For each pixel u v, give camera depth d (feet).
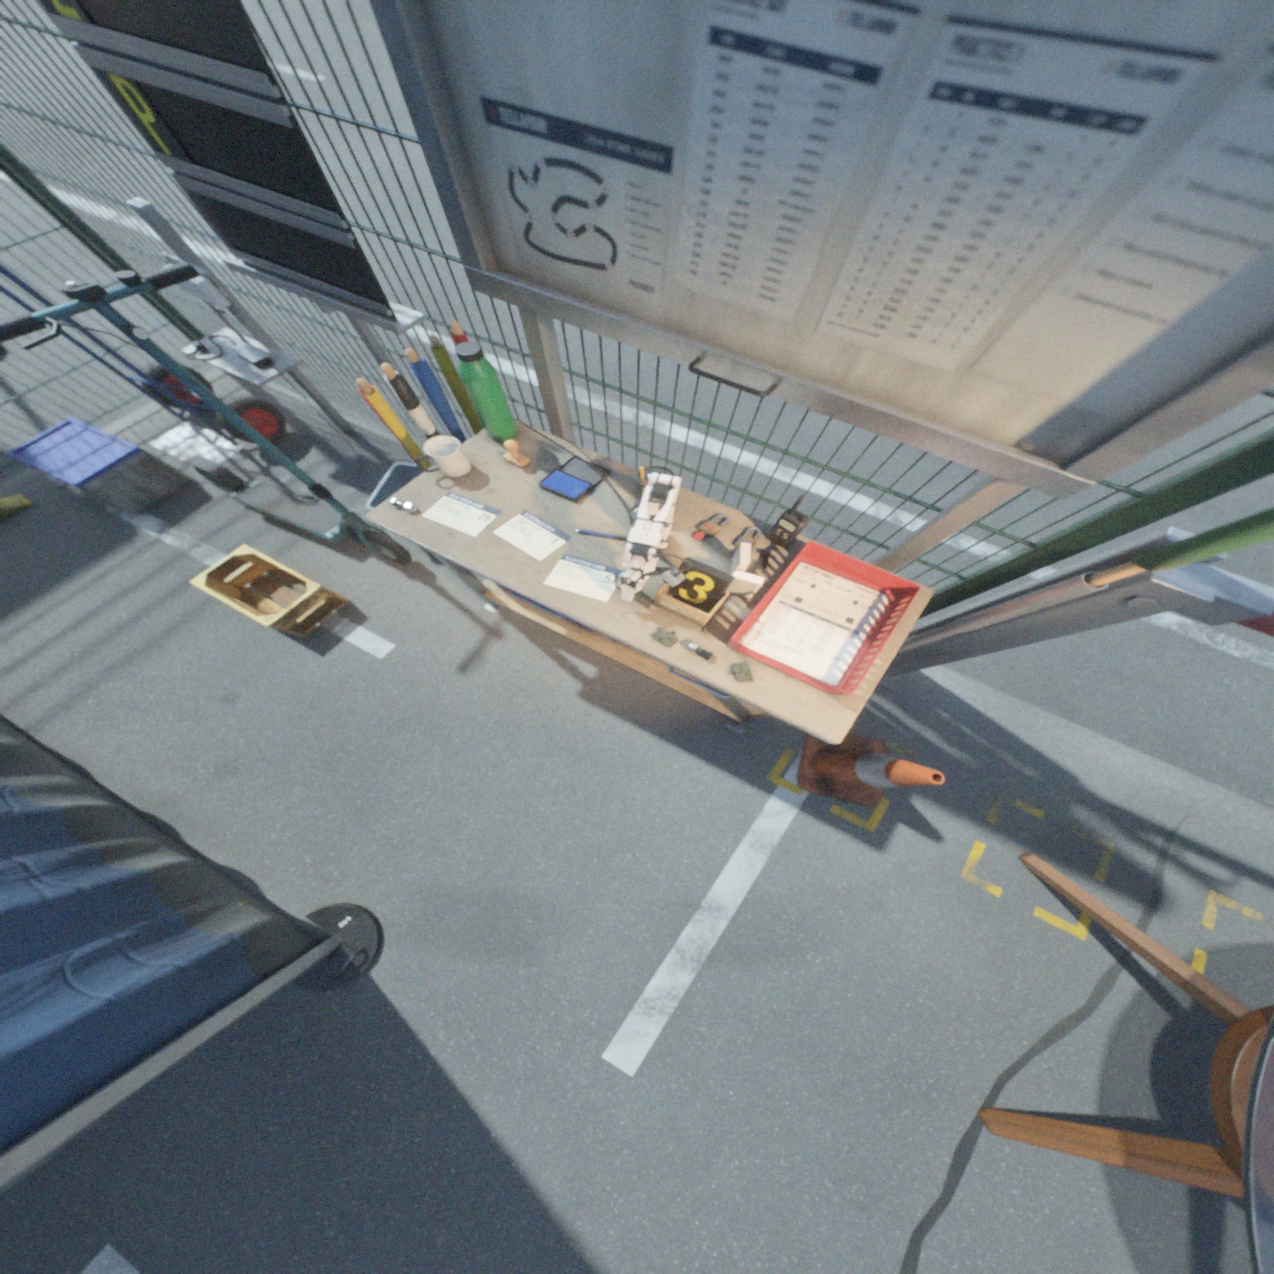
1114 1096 3.929
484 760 4.968
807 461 3.233
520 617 5.695
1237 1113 2.959
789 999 4.157
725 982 4.198
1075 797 4.952
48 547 5.955
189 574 5.838
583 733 5.115
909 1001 4.171
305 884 4.443
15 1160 2.023
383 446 6.818
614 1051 3.972
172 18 2.248
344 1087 3.837
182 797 4.742
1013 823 4.827
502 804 4.787
